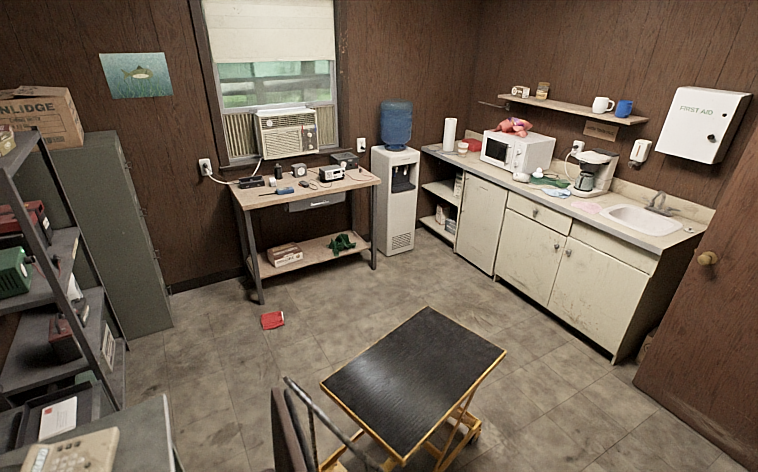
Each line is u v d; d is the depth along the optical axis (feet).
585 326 8.443
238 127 9.439
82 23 7.008
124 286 8.052
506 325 9.235
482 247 10.803
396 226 11.418
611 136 8.722
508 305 9.895
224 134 9.034
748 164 5.424
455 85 11.723
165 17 7.563
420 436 4.494
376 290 10.371
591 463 6.347
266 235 10.716
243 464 6.253
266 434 6.712
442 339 5.885
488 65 11.302
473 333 6.008
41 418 5.108
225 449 6.467
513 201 9.395
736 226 5.698
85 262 7.487
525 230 9.280
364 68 10.048
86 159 6.787
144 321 8.597
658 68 7.631
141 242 7.844
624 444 6.644
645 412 7.202
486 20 10.987
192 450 6.444
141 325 8.603
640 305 7.399
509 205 9.537
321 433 6.743
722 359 6.238
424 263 11.573
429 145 12.141
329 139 10.745
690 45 7.110
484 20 11.048
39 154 6.435
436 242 12.696
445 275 11.036
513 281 10.030
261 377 7.785
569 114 9.475
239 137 9.567
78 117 7.353
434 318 6.302
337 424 6.898
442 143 12.366
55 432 4.893
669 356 6.976
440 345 5.774
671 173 7.861
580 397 7.473
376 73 10.275
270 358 8.227
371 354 5.599
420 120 11.635
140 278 8.146
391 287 10.498
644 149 8.013
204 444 6.538
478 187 10.378
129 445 3.986
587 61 8.799
